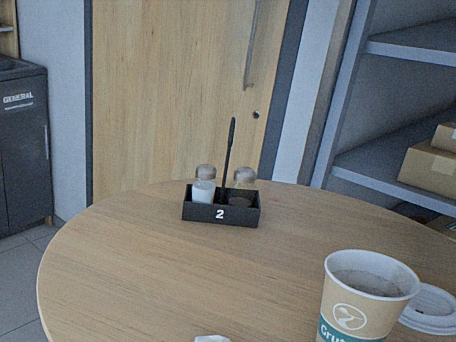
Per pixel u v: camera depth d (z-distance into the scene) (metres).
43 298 0.659
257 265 0.714
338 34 1.270
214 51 1.610
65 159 2.623
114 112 2.147
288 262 0.719
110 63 2.064
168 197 0.905
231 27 1.529
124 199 0.901
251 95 1.547
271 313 0.624
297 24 1.350
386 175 1.386
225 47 1.570
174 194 0.915
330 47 1.297
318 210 0.851
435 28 1.405
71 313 0.631
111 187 2.350
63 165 2.661
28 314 2.273
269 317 0.617
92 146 2.373
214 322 0.612
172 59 1.772
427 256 0.725
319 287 0.667
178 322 0.613
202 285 0.676
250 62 1.474
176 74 1.779
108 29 2.006
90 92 2.241
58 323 0.616
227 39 1.554
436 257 0.723
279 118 1.487
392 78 1.527
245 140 1.621
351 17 1.249
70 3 2.158
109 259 0.735
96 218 0.843
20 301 2.356
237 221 0.806
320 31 1.309
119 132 2.163
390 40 1.266
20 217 2.772
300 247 0.753
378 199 1.883
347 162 1.469
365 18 1.225
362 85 1.436
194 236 0.786
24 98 2.463
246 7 1.465
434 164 1.262
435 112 1.845
